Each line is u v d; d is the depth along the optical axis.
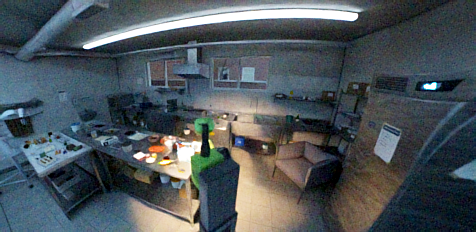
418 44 0.944
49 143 1.569
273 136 2.741
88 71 3.509
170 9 1.583
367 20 1.312
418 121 0.576
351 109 2.182
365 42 1.798
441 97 0.494
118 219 1.505
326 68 2.632
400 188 0.633
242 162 2.882
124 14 1.594
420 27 0.934
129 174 2.001
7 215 1.172
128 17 1.700
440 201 0.578
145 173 1.963
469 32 0.757
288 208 1.768
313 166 1.639
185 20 1.884
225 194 0.701
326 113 2.875
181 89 3.845
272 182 2.291
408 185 0.612
